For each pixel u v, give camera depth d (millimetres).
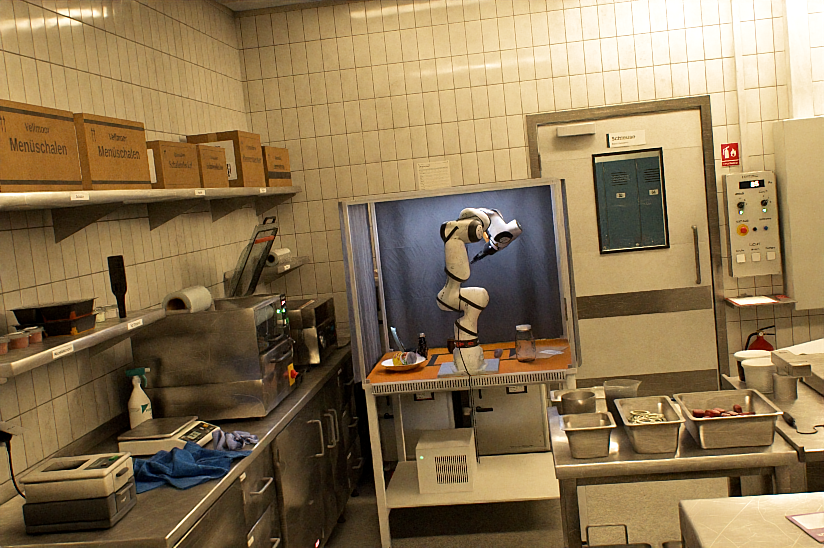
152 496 2718
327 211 5838
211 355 3520
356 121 5758
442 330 5023
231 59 5633
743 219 5440
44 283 3190
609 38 5529
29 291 3088
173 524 2452
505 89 5631
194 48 4971
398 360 4436
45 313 2832
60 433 3205
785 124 5253
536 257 4913
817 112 5435
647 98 5539
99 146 3043
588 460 2638
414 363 4389
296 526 3598
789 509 967
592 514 4576
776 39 5420
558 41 5565
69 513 2460
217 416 3543
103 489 2447
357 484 5438
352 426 4865
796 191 5284
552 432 2966
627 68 5535
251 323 3489
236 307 3905
